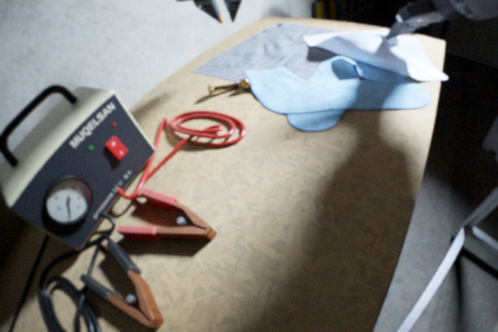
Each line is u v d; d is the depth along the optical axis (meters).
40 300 0.178
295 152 0.301
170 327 0.184
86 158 0.203
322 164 0.288
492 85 1.870
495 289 0.903
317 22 0.590
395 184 0.266
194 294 0.204
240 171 0.288
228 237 0.238
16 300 0.175
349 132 0.318
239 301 0.200
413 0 1.930
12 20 0.140
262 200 0.262
